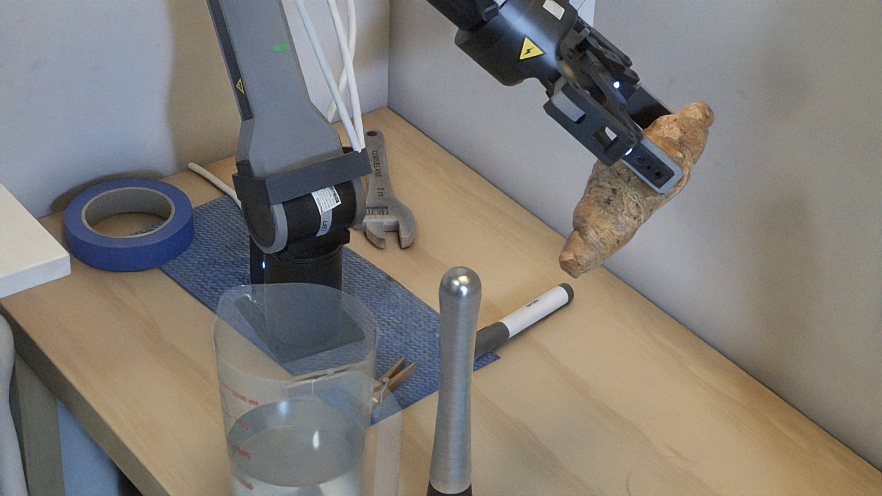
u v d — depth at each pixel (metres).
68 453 1.877
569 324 1.608
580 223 1.242
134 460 1.451
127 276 1.642
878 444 1.460
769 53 1.425
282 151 1.488
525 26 1.206
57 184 1.711
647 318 1.619
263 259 1.556
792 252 1.473
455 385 1.310
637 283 1.653
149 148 1.754
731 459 1.468
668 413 1.513
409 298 1.625
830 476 1.456
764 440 1.489
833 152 1.402
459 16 1.219
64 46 1.644
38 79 1.645
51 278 1.370
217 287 1.630
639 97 1.304
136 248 1.634
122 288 1.626
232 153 1.817
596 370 1.556
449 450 1.340
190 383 1.521
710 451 1.475
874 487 1.447
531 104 1.701
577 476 1.445
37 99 1.654
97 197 1.696
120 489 1.944
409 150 1.835
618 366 1.562
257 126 1.484
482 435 1.481
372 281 1.644
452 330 1.283
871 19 1.329
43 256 1.365
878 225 1.386
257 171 1.482
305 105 1.500
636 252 1.640
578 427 1.494
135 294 1.620
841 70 1.369
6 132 1.651
